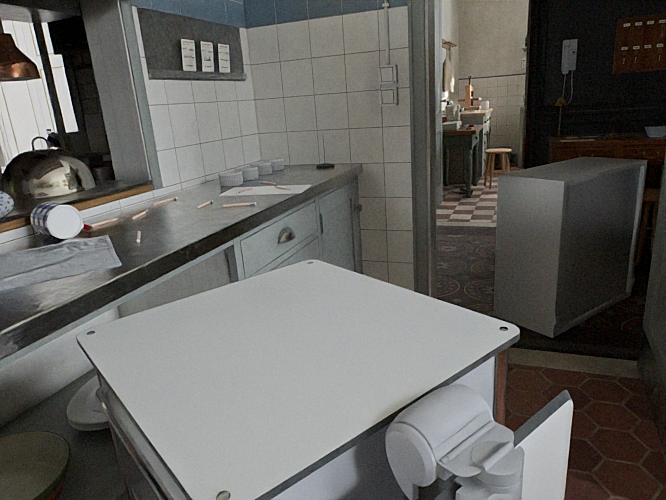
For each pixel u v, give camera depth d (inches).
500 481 15.47
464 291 116.34
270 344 24.35
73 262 37.50
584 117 148.92
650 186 146.67
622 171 94.63
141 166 63.57
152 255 38.06
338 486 18.08
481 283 120.37
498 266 98.43
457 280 123.45
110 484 37.33
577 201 87.63
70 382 52.39
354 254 84.20
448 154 243.30
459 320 25.39
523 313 95.96
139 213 54.79
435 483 18.11
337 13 76.81
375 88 78.26
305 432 17.64
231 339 25.18
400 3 73.01
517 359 85.53
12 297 31.09
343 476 18.16
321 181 67.33
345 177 75.06
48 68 63.33
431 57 76.36
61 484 35.76
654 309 71.83
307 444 17.01
